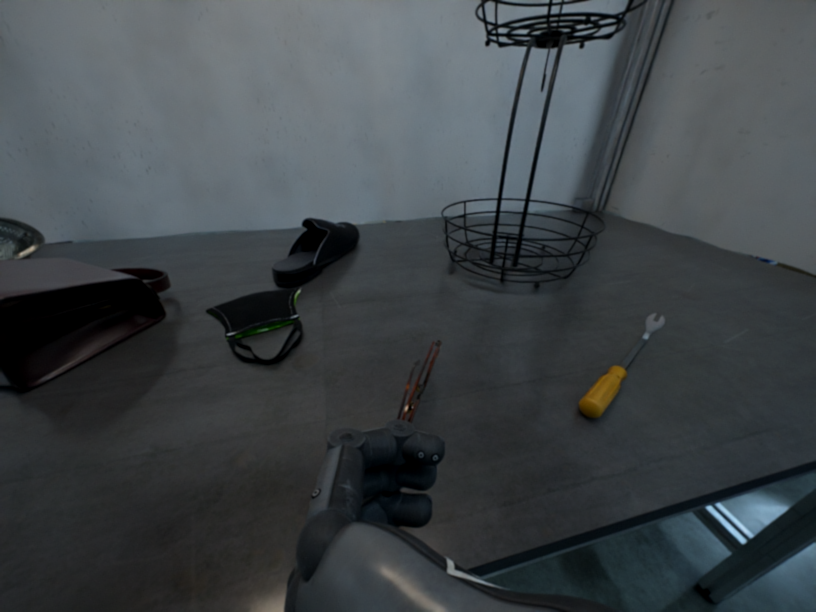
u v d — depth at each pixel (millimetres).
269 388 327
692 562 838
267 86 664
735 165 659
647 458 260
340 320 439
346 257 642
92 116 620
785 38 571
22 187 652
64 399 314
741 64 623
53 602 183
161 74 622
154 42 597
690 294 507
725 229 682
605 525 219
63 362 348
